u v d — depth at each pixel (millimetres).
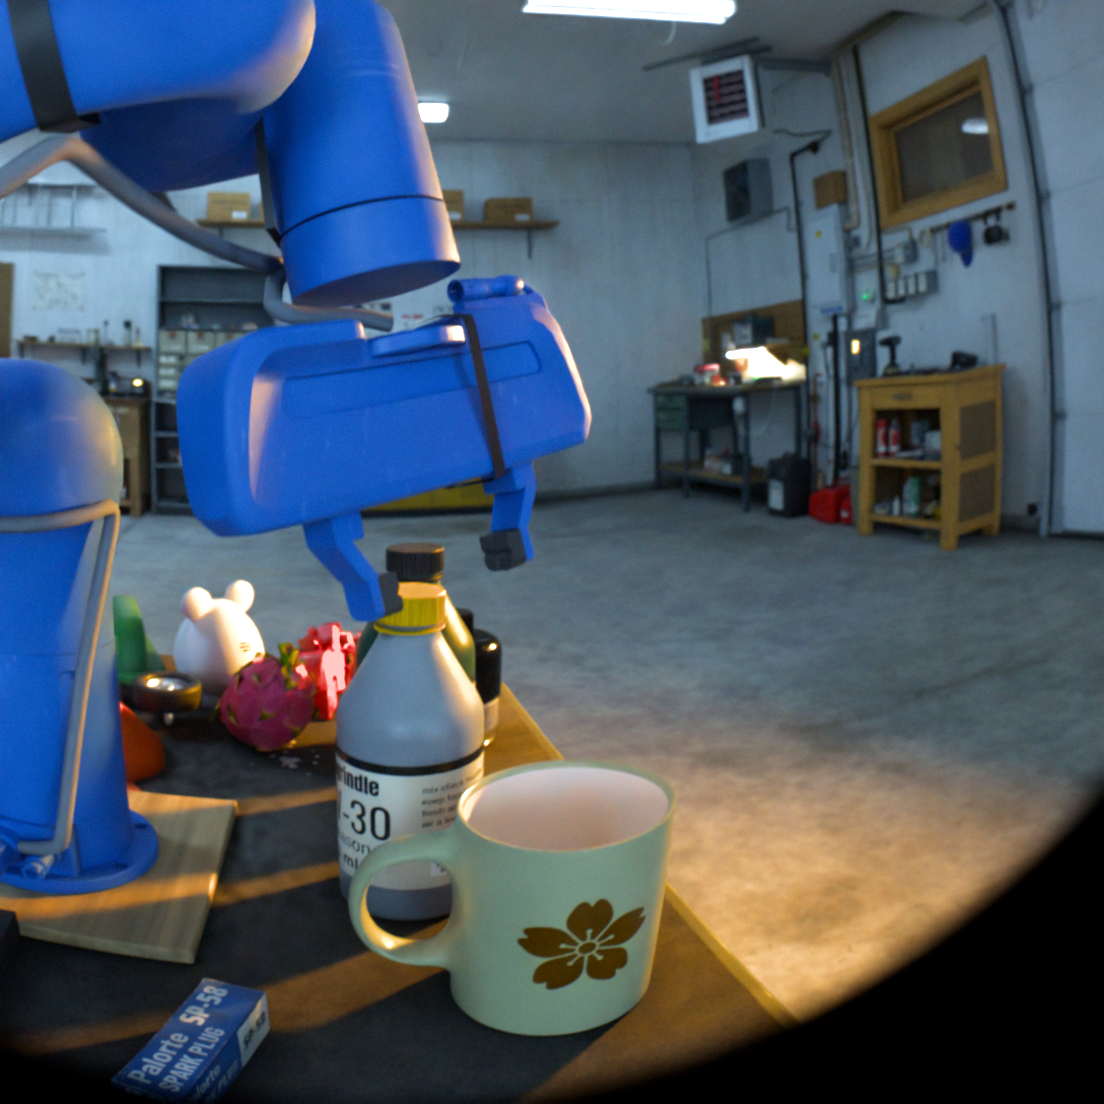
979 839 968
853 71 5181
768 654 2483
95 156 287
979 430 3396
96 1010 226
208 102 319
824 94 5538
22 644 373
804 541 4131
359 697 389
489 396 365
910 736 1556
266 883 372
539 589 3873
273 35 315
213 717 584
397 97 389
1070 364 3035
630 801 314
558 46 5419
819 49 5403
